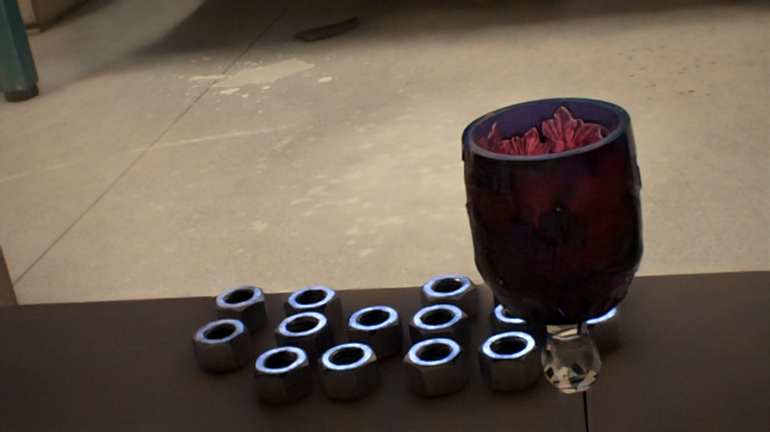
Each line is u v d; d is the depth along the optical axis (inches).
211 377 18.76
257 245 51.41
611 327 17.61
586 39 69.15
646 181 51.34
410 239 49.76
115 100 72.04
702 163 52.10
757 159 51.64
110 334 20.48
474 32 73.46
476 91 64.22
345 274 47.87
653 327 18.16
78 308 21.51
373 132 61.13
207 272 49.84
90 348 20.15
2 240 55.93
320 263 49.04
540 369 17.25
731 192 49.23
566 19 73.04
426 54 71.05
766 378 16.59
